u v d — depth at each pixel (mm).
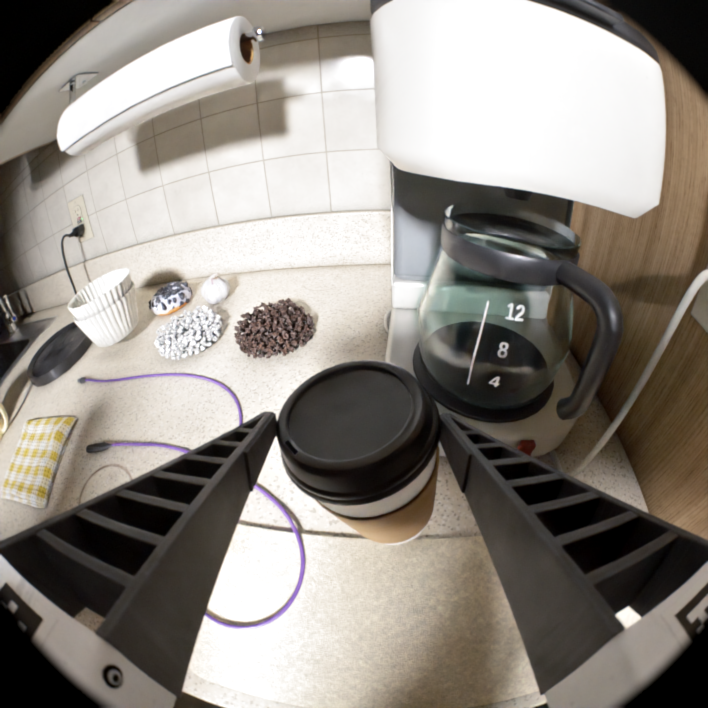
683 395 158
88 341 418
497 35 68
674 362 171
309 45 310
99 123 195
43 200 416
